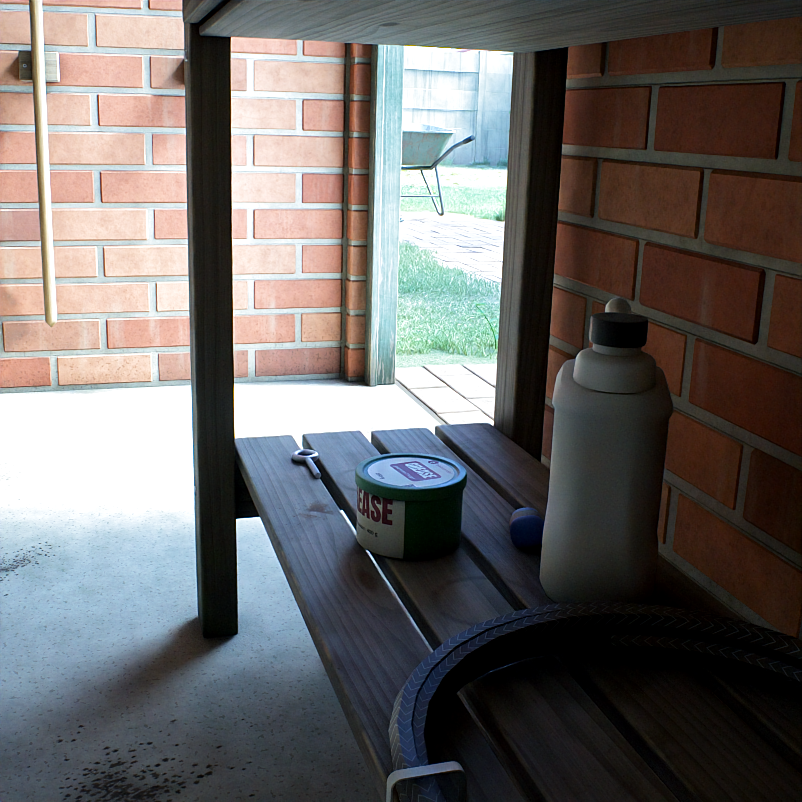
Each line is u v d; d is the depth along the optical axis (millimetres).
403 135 6907
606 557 797
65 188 2224
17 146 2173
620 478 781
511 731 659
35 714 1068
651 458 779
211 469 1186
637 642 745
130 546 1504
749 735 659
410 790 545
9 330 2267
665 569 913
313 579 872
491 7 735
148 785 961
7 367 2288
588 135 1231
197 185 1097
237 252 2374
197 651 1212
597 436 776
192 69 1064
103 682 1136
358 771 995
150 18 2184
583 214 1254
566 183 1292
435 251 5050
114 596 1344
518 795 594
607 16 763
